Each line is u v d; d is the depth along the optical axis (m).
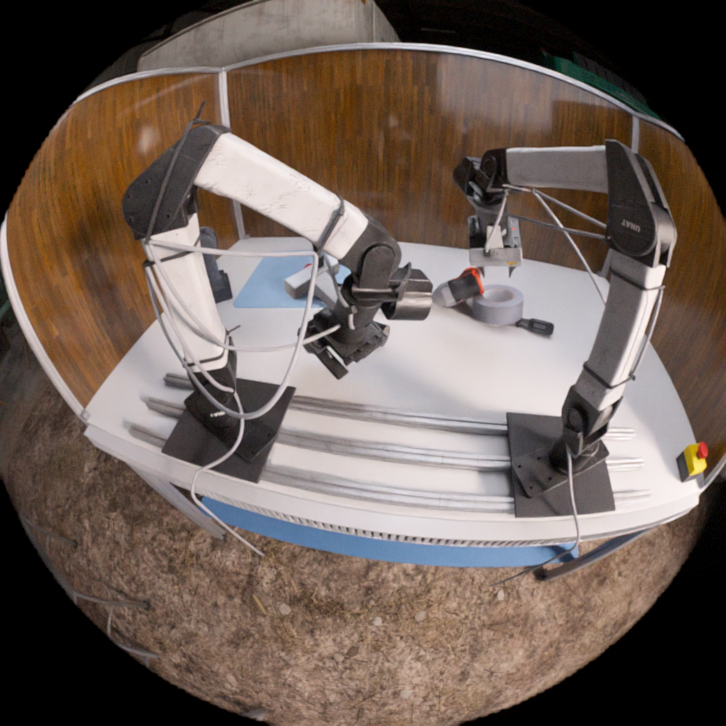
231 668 0.670
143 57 1.256
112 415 0.532
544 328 0.696
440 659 0.750
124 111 0.435
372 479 0.465
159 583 0.909
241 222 1.135
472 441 0.510
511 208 0.939
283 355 0.672
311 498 0.440
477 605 0.915
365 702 0.600
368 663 0.756
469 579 1.007
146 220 0.239
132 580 0.878
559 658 0.602
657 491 0.375
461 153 0.854
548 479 0.407
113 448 0.476
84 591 0.689
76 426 1.477
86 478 1.223
